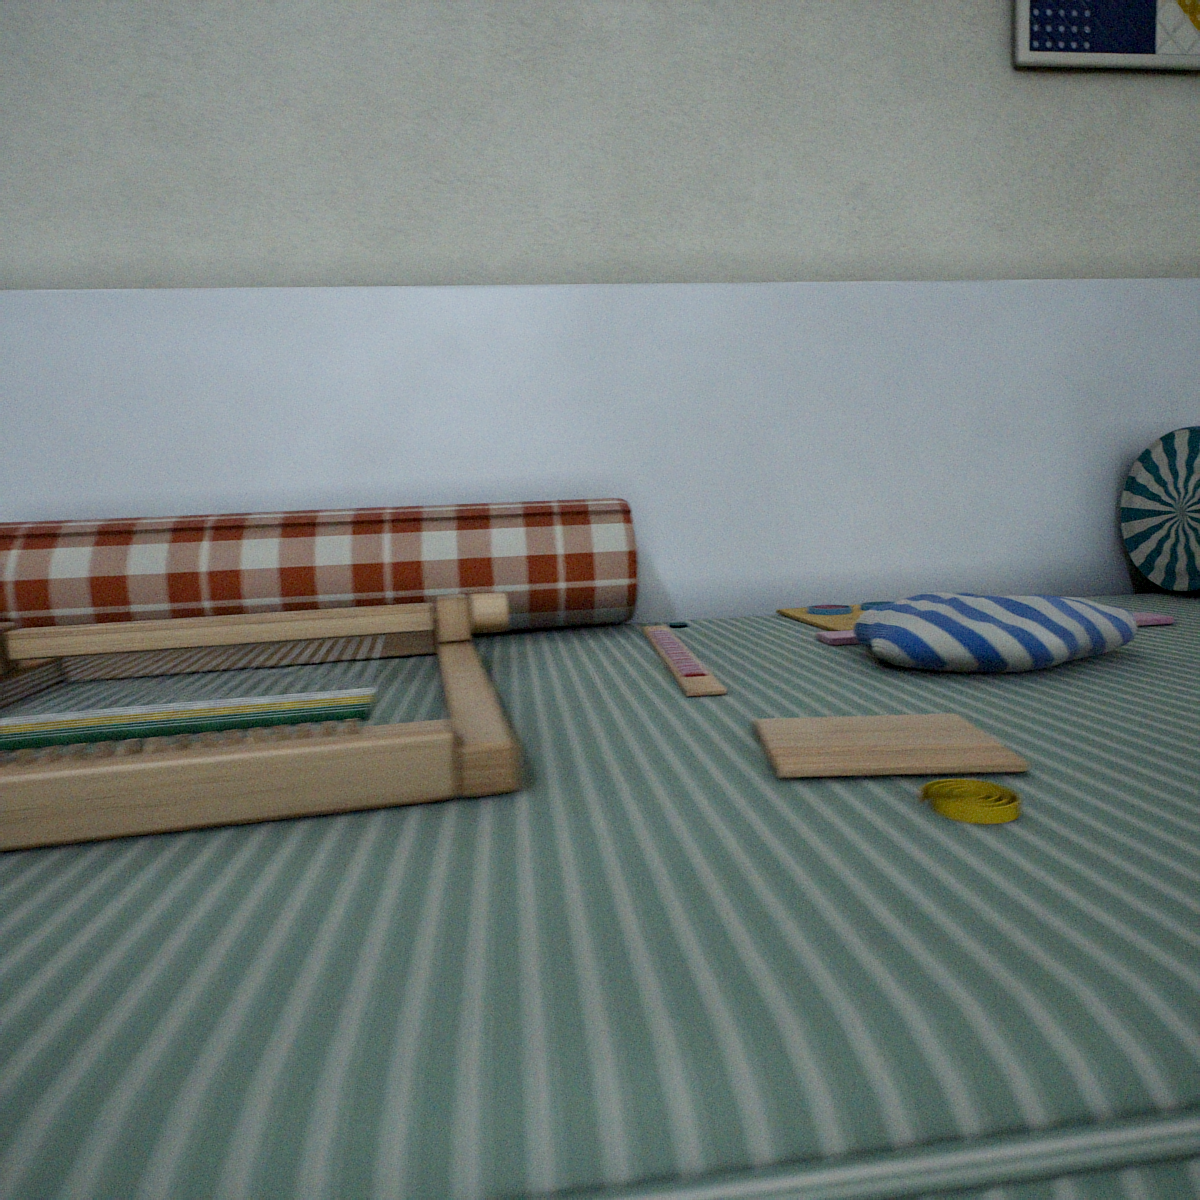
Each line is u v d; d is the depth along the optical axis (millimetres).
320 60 762
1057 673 461
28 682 517
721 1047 156
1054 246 864
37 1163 136
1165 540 788
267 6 753
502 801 293
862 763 300
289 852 255
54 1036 166
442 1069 152
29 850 266
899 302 805
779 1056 154
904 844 242
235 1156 137
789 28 810
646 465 791
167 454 738
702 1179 133
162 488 741
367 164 776
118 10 739
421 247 788
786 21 809
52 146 743
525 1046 157
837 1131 142
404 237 786
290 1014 170
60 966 193
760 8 805
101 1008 175
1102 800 269
